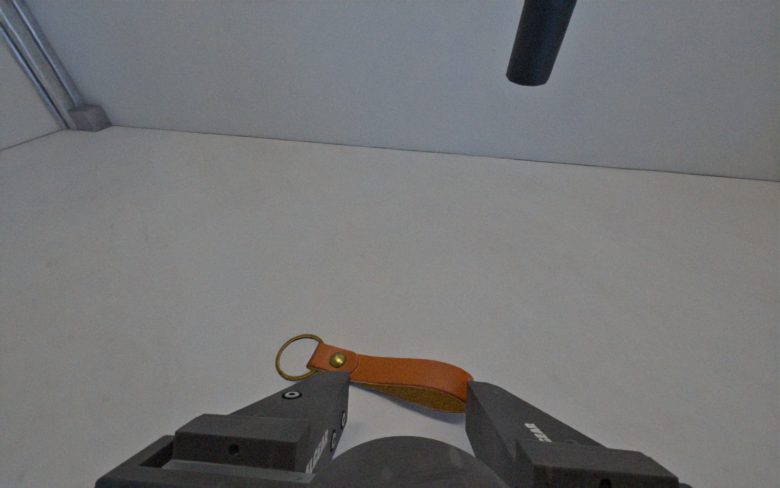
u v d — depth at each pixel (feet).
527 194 1.222
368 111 1.500
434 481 0.181
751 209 1.114
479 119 1.398
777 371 0.656
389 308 0.804
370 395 0.635
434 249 0.980
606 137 1.317
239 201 1.224
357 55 1.360
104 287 0.881
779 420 0.584
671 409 0.603
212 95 1.654
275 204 1.202
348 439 0.574
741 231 1.019
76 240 1.052
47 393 0.651
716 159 1.267
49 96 1.794
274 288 0.866
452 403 0.602
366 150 1.579
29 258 0.985
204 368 0.687
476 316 0.780
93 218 1.152
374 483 0.181
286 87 1.527
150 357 0.710
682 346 0.705
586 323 0.758
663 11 1.044
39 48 1.682
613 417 0.594
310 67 1.440
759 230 1.021
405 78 1.369
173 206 1.205
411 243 1.005
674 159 1.305
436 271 0.905
